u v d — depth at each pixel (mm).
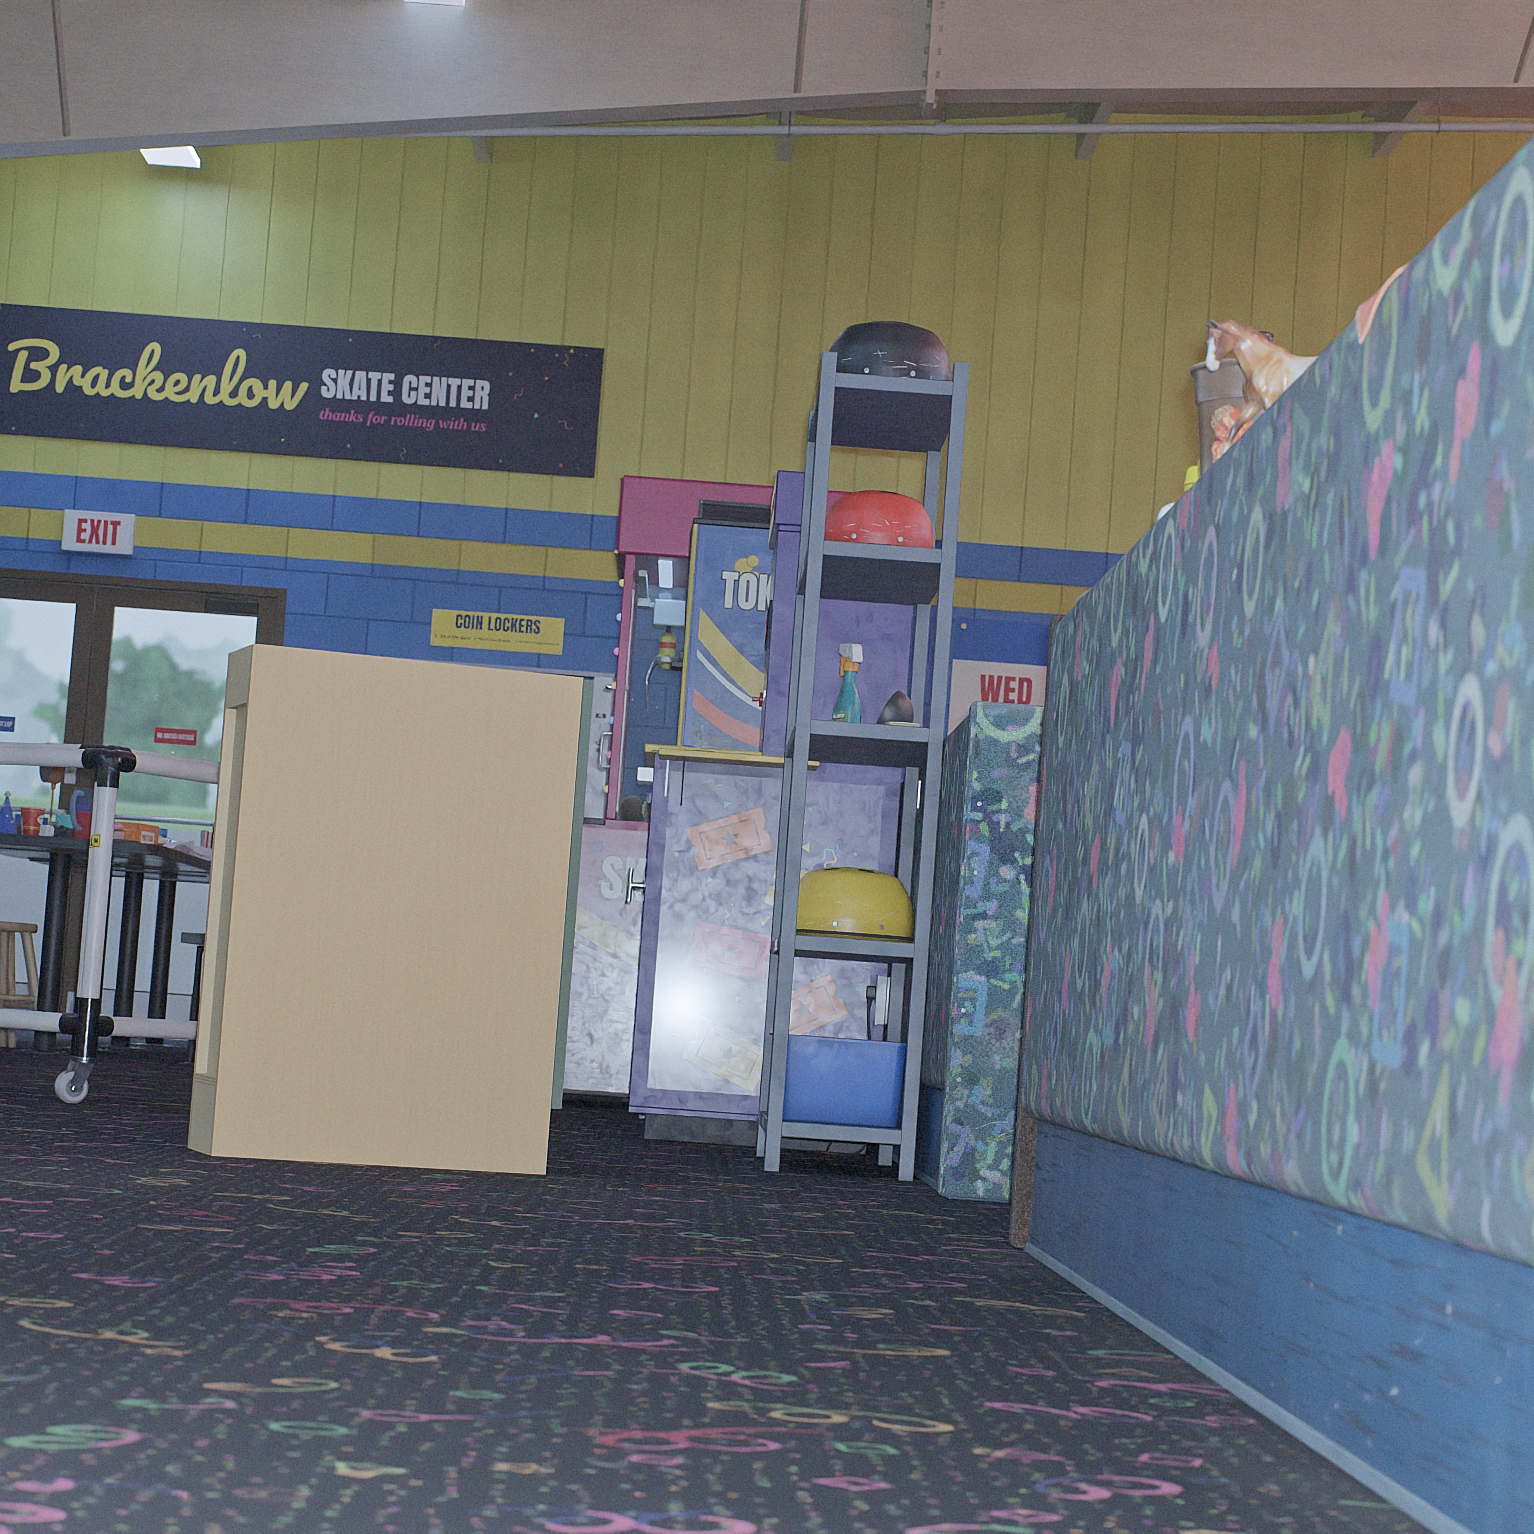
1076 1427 2786
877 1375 3087
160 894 14998
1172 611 3796
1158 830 3779
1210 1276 3353
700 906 8352
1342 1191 2613
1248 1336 3114
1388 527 2615
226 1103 6085
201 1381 2666
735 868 8360
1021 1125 5036
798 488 8436
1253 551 3259
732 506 10772
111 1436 2313
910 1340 3458
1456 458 2392
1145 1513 2302
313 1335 3080
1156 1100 3639
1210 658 3485
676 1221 5146
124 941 14060
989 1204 6346
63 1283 3409
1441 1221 2276
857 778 8382
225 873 6288
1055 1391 3059
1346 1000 2644
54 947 12362
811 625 7137
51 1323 3018
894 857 8371
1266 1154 2947
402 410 16878
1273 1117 2926
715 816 8367
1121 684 4209
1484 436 2309
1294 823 2929
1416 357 2556
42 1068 10527
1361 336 2716
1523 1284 2137
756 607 8947
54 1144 6068
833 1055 7130
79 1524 1936
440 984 6217
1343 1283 2700
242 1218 4529
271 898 6126
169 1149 6187
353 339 16896
